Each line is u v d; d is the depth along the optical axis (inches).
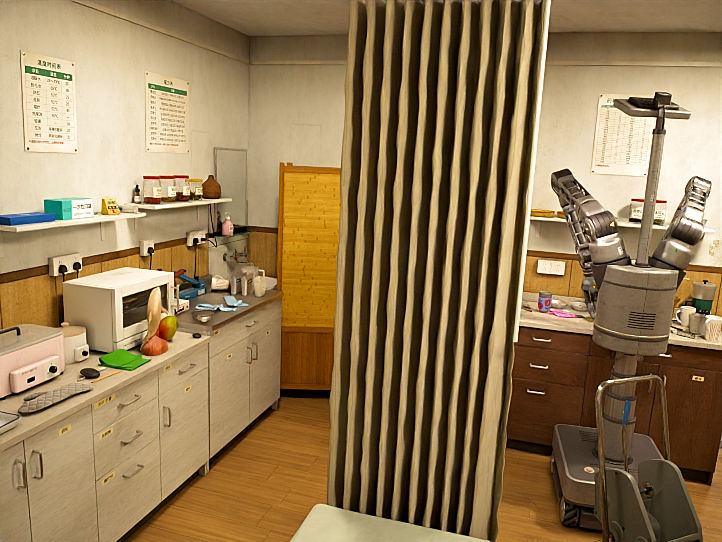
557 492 117.38
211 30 144.50
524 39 60.57
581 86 140.47
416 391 70.63
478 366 68.76
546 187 146.75
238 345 129.34
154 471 102.81
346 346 75.17
